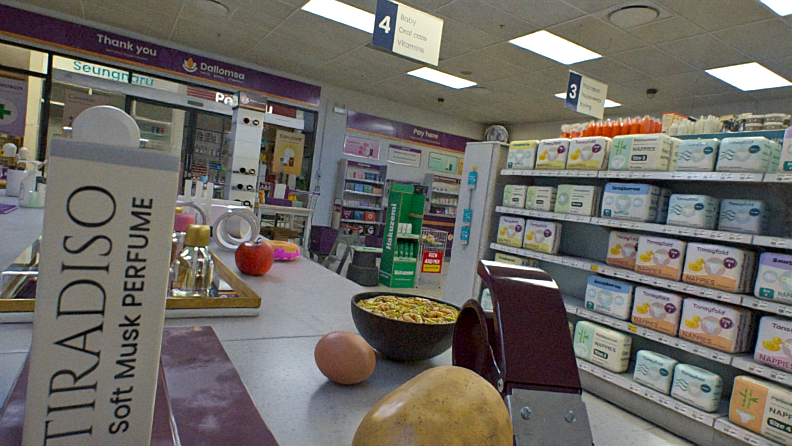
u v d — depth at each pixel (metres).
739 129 2.954
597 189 3.125
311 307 0.646
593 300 3.032
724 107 7.423
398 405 0.238
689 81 6.578
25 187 1.378
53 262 0.131
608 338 2.842
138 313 0.144
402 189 5.776
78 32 7.267
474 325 0.440
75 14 7.151
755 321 2.461
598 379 2.879
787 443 2.090
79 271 0.134
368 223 10.229
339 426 0.329
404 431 0.225
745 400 2.227
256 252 0.796
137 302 0.143
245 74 8.608
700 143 2.562
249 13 6.098
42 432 0.134
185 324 0.507
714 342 2.428
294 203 6.599
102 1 6.404
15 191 1.641
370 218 9.960
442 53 6.686
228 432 0.250
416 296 0.556
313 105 9.352
